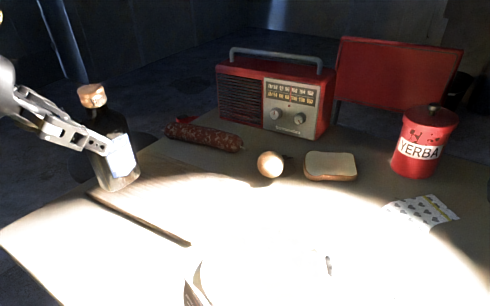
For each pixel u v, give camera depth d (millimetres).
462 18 2337
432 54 1103
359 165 777
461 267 550
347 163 761
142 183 747
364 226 632
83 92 411
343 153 792
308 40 4000
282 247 594
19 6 2981
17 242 656
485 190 687
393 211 653
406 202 671
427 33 3402
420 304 505
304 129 847
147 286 560
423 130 652
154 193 718
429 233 609
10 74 334
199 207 675
